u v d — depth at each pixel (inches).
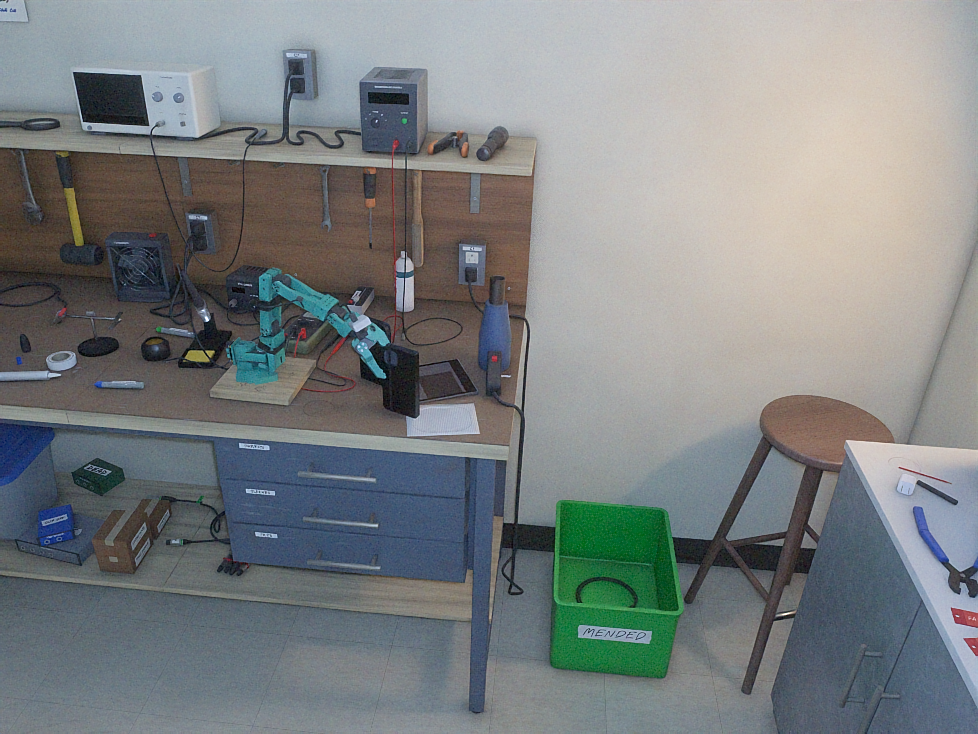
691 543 102.15
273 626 92.18
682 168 79.41
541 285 86.94
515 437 96.89
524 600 97.07
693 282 85.13
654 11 72.75
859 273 82.92
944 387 84.58
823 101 75.11
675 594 85.45
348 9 75.10
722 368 89.76
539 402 94.17
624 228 82.97
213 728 80.24
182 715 81.41
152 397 68.42
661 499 99.36
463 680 86.48
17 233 88.62
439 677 86.72
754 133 77.13
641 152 79.03
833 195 79.29
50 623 91.29
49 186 85.53
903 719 53.99
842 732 63.91
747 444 94.31
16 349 75.06
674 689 86.28
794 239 81.83
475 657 78.54
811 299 84.81
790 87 74.79
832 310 85.18
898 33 71.68
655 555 100.11
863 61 73.09
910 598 54.43
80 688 83.76
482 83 77.26
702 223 81.93
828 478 95.57
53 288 87.06
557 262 85.48
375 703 83.54
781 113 76.00
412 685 85.69
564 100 77.31
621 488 99.11
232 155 71.13
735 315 86.51
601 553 101.17
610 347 89.80
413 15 74.84
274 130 78.20
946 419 83.67
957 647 47.95
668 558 91.28
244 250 87.07
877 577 59.84
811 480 76.51
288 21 76.11
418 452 65.16
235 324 81.11
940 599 51.45
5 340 76.56
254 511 71.06
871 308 84.66
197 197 84.59
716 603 97.59
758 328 87.00
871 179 78.18
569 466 98.22
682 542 102.21
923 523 57.40
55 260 89.83
